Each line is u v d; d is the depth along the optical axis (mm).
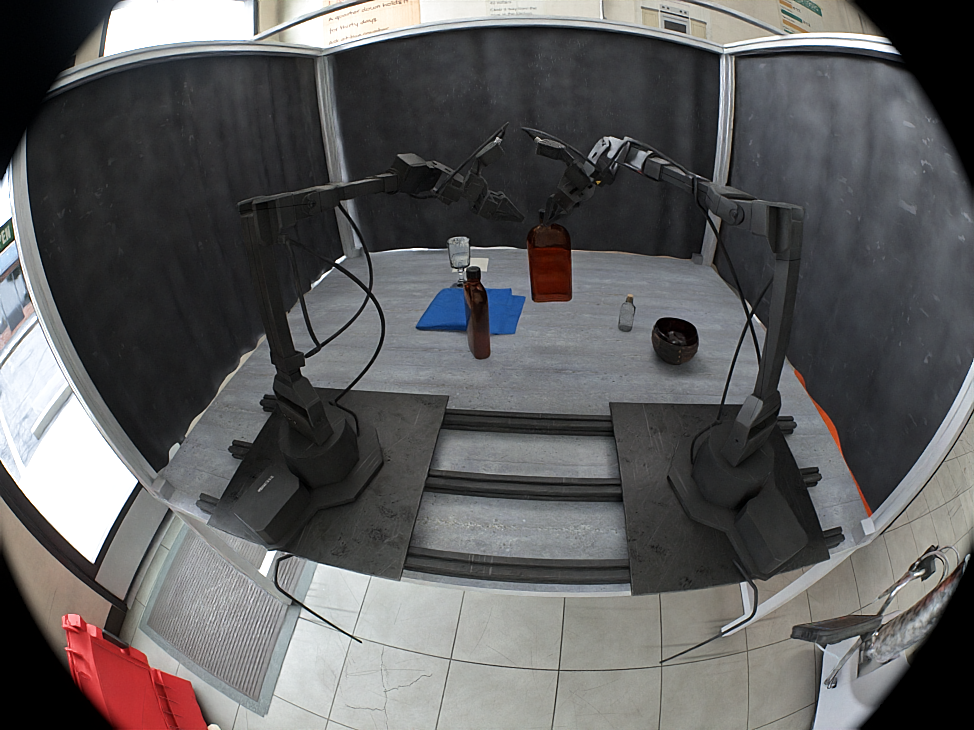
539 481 580
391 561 470
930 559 321
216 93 615
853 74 292
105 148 344
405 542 495
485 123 1169
